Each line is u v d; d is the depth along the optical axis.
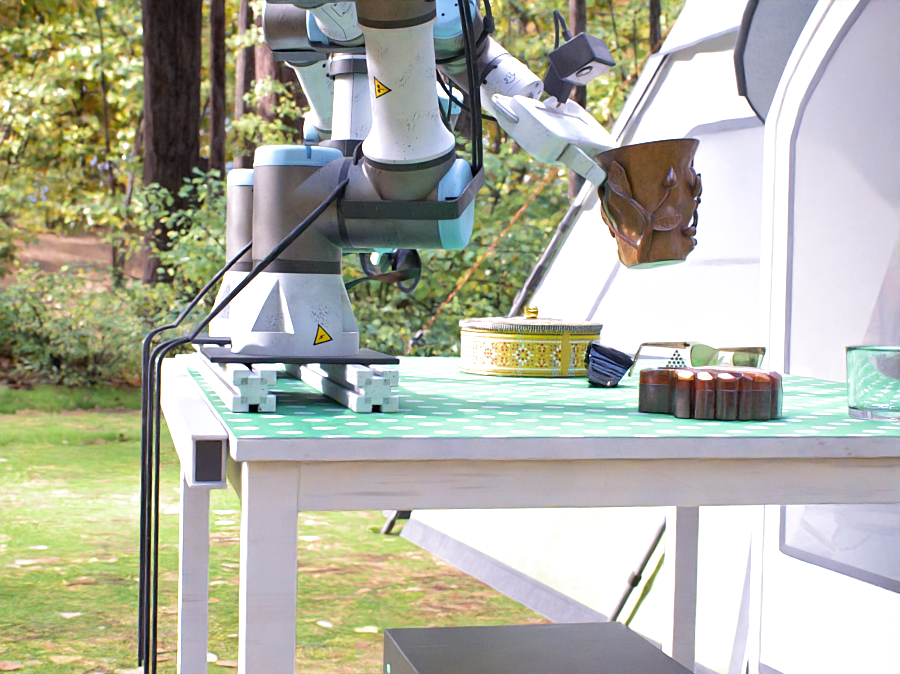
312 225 1.435
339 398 1.429
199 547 2.164
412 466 1.160
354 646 3.510
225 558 4.554
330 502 1.147
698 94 4.255
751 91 3.074
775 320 2.939
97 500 5.644
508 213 10.951
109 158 19.237
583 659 1.765
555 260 4.725
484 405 1.447
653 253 1.501
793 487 1.234
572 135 1.515
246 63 25.197
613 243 4.435
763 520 2.969
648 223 1.489
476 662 1.740
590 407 1.452
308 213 1.429
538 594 3.962
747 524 3.218
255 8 15.998
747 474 1.224
